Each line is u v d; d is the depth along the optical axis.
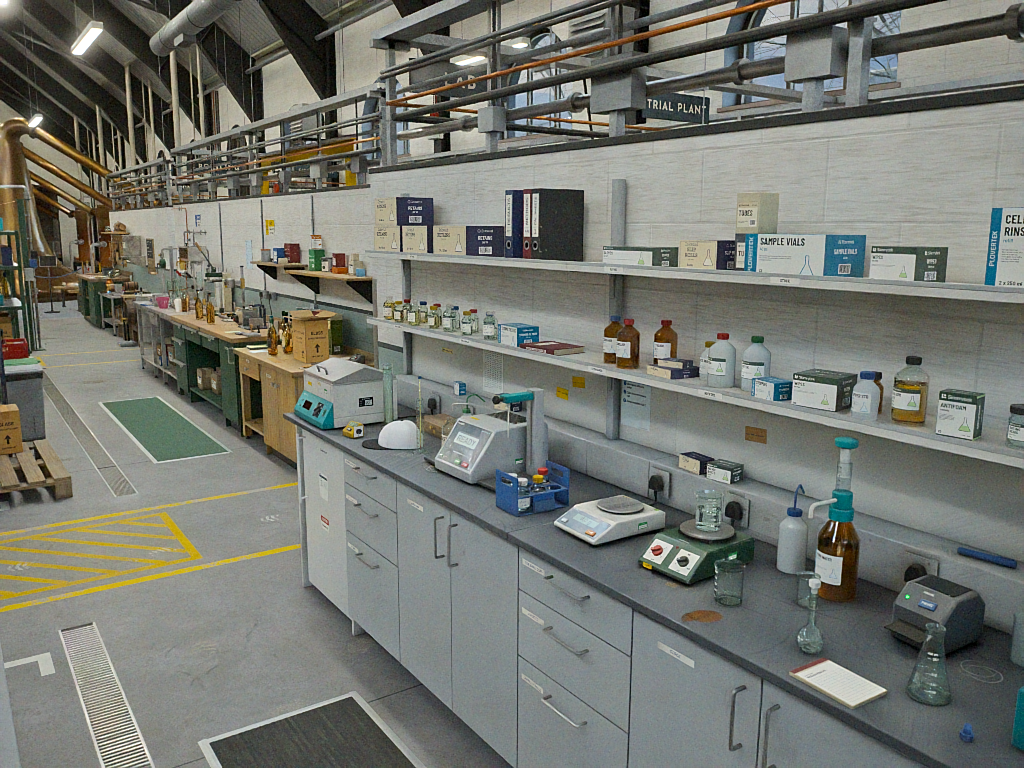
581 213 3.046
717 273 2.277
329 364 3.913
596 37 3.119
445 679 2.954
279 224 7.833
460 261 3.381
